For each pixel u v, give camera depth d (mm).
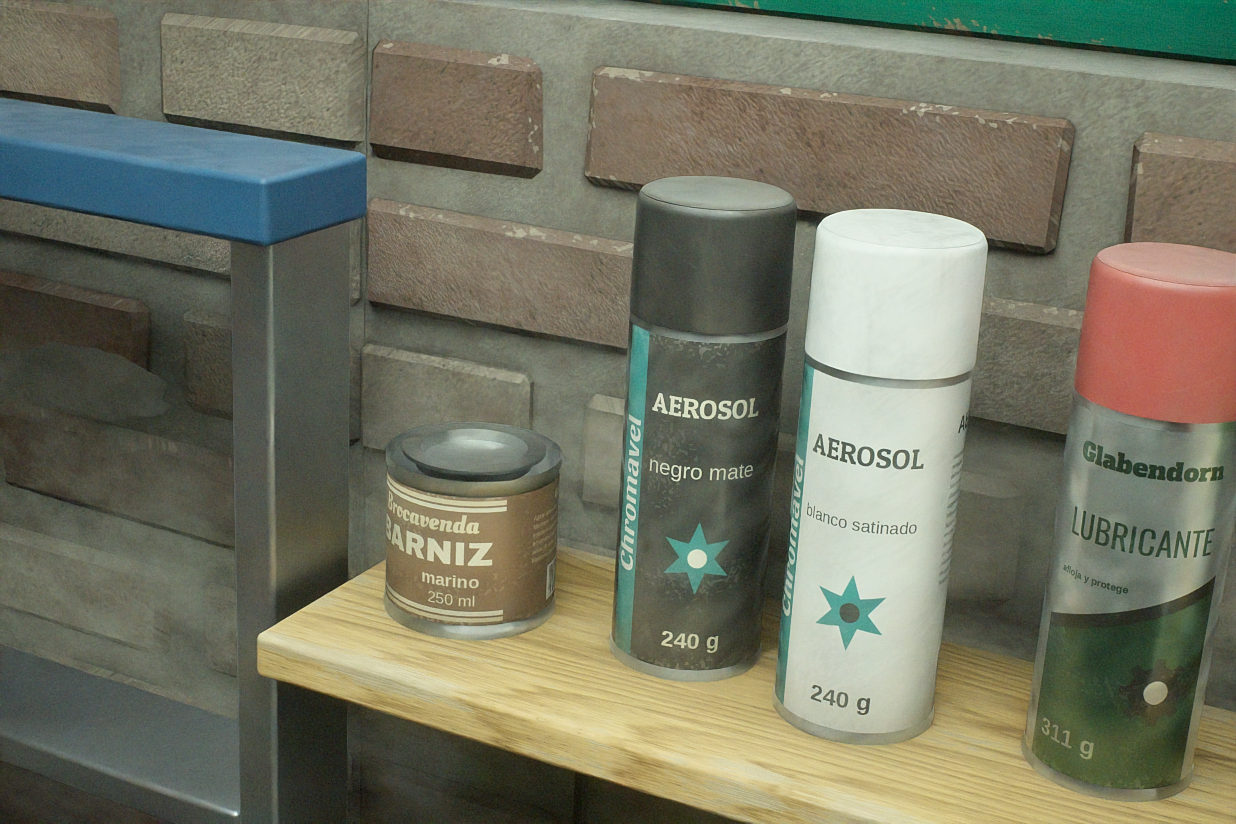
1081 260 734
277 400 772
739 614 742
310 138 888
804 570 693
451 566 760
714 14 839
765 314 701
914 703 702
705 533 723
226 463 967
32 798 1112
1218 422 624
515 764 928
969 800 664
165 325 966
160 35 917
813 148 768
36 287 995
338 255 793
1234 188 694
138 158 759
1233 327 613
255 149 785
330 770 868
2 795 1124
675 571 729
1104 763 666
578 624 790
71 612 1048
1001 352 754
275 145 796
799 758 688
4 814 1128
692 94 786
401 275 880
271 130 896
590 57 811
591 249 829
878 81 753
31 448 1029
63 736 899
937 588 691
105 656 1055
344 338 809
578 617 797
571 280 839
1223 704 754
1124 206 721
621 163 811
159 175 754
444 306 874
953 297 648
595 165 817
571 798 926
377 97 860
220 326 943
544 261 842
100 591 1033
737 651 747
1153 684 654
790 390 809
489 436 803
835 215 676
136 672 1046
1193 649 655
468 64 833
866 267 645
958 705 736
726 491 719
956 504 690
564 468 875
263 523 788
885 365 652
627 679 743
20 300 1000
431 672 739
